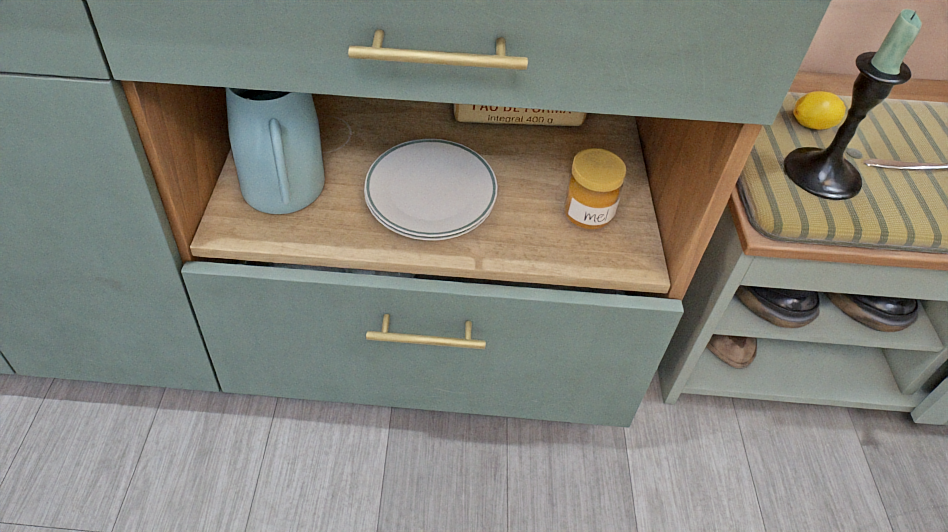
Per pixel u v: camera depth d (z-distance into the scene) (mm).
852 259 885
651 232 915
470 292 863
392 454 1111
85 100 693
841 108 974
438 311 890
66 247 859
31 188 789
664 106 643
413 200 928
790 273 932
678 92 631
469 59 583
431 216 908
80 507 1042
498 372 978
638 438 1140
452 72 636
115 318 960
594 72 624
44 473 1076
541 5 582
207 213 919
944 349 1055
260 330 952
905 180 935
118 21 626
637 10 579
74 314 961
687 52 602
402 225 887
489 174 954
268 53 637
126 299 926
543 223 921
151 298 920
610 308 858
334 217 920
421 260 872
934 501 1080
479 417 1158
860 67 817
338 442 1122
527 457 1113
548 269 867
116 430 1127
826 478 1101
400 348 956
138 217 810
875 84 817
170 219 838
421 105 1090
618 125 1068
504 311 879
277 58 640
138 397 1168
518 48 613
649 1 572
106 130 719
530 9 586
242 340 973
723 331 1071
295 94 818
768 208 897
